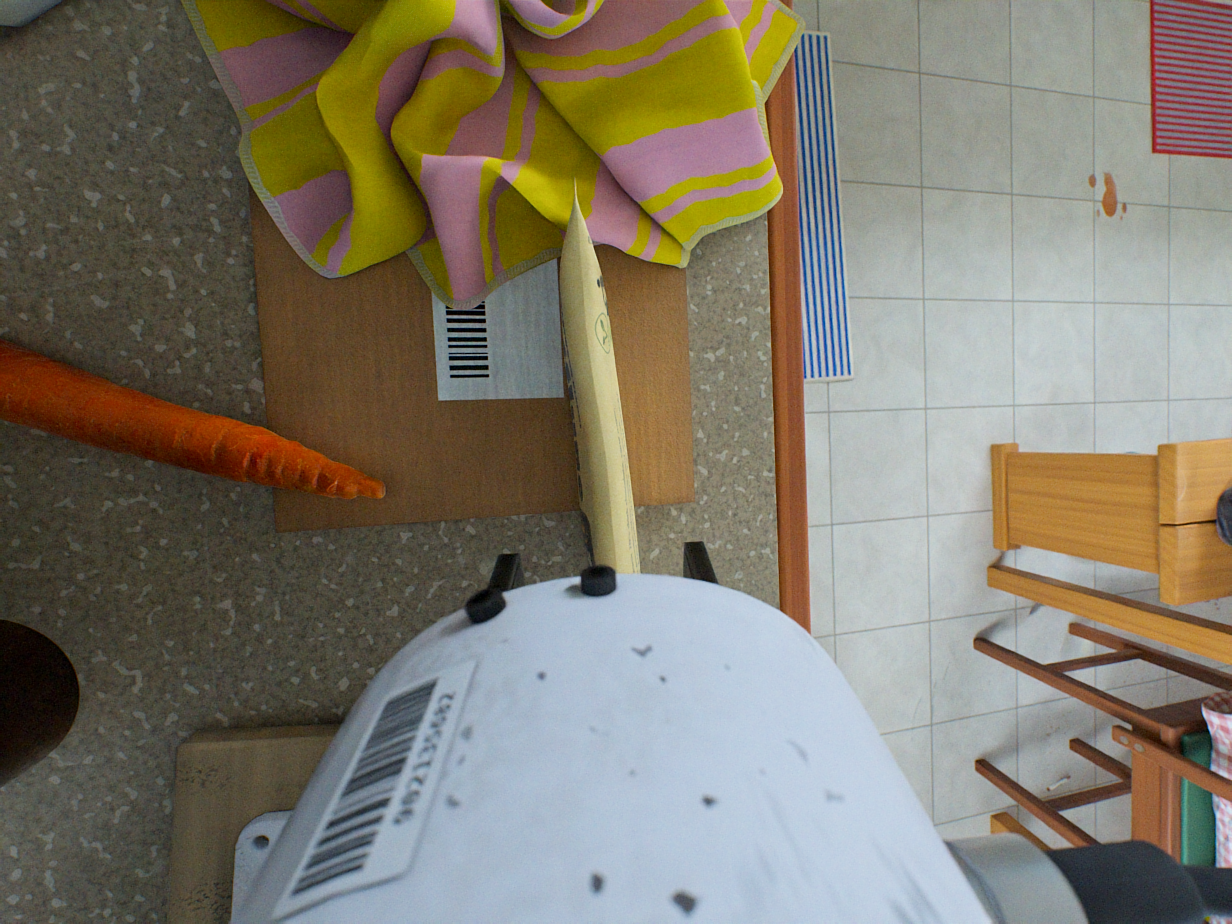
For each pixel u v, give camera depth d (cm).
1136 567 102.4
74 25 16.1
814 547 123.0
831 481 123.4
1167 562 90.3
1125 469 103.2
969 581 133.6
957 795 135.2
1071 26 134.5
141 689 17.1
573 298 14.0
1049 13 132.8
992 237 131.3
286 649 18.1
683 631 5.4
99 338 16.5
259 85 16.8
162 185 16.8
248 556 17.7
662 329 20.2
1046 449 137.7
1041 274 135.2
